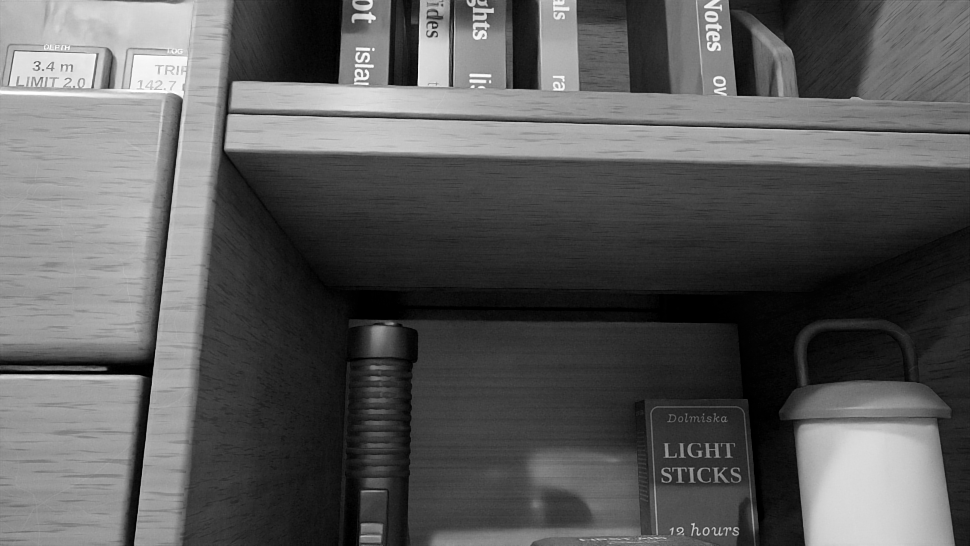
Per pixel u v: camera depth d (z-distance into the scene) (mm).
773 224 450
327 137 343
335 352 697
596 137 351
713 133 356
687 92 433
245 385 384
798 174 367
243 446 382
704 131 356
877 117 364
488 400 779
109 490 296
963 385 459
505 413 776
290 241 490
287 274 482
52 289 314
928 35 497
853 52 590
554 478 764
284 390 478
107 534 292
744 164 354
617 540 556
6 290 312
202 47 345
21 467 296
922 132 366
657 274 582
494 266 556
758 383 759
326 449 652
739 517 662
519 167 357
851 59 592
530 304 960
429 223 448
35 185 324
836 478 403
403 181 376
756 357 765
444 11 418
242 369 378
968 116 367
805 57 669
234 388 364
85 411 303
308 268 555
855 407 396
